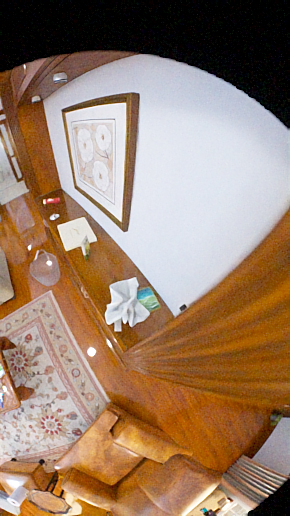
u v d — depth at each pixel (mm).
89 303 1412
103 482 657
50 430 1182
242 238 282
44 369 1444
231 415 1102
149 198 532
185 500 264
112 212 827
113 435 772
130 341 810
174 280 700
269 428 797
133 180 534
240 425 1009
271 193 131
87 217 1204
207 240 408
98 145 499
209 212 338
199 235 428
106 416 912
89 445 807
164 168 365
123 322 851
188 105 108
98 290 930
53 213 1184
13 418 1209
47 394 1342
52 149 984
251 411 1053
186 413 1208
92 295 913
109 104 238
